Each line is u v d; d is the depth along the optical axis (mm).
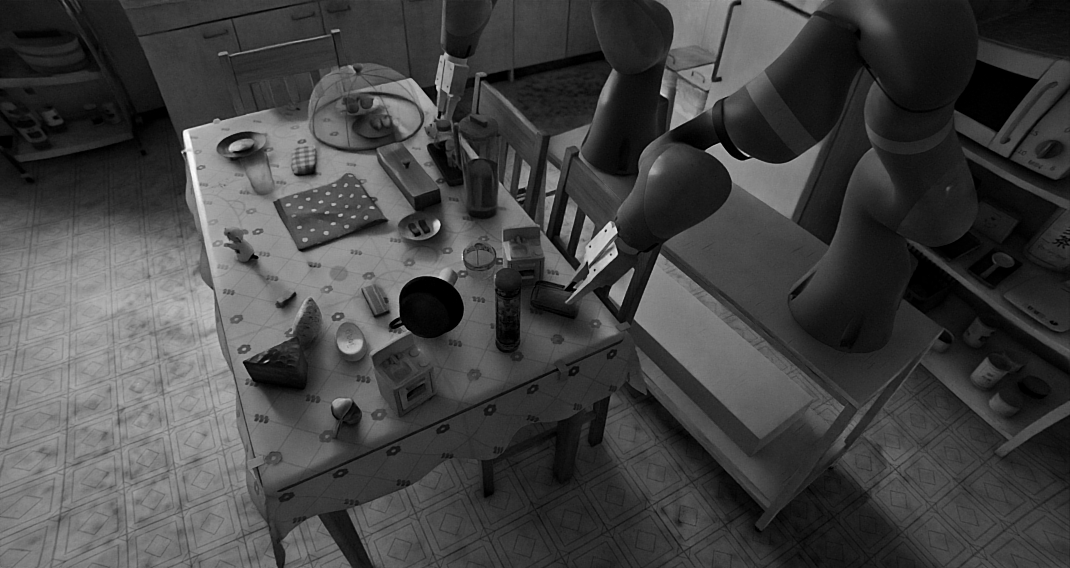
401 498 1666
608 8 1412
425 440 1069
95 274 2236
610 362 1229
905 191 966
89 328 2042
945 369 1944
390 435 1035
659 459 1785
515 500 1676
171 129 3008
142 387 1880
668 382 1808
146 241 2384
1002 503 1704
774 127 816
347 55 2884
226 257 1338
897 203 1010
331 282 1296
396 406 1037
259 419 1046
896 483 1745
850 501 1702
